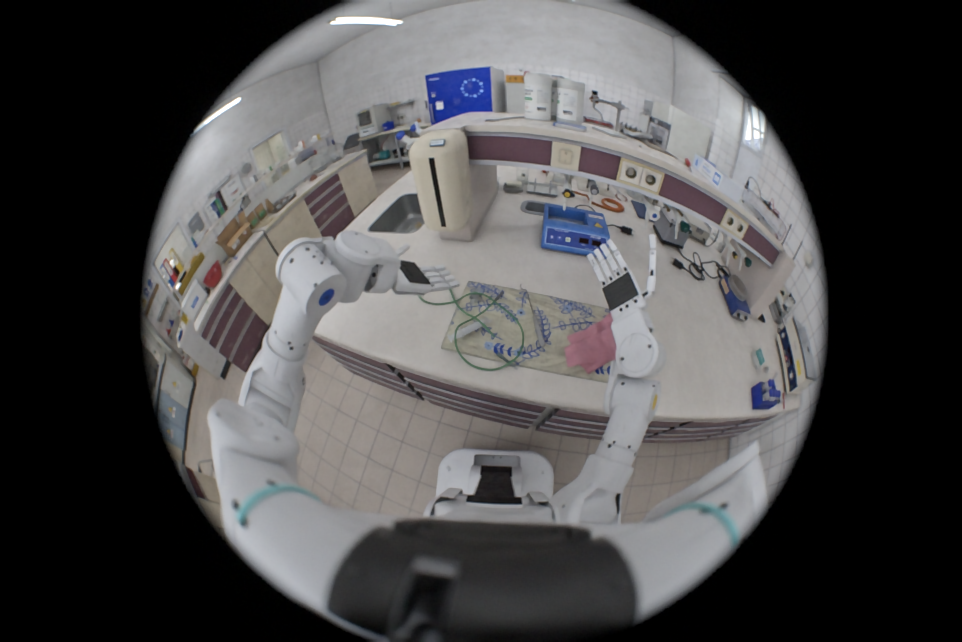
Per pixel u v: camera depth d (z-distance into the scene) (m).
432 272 0.525
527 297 0.733
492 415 1.018
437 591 0.095
